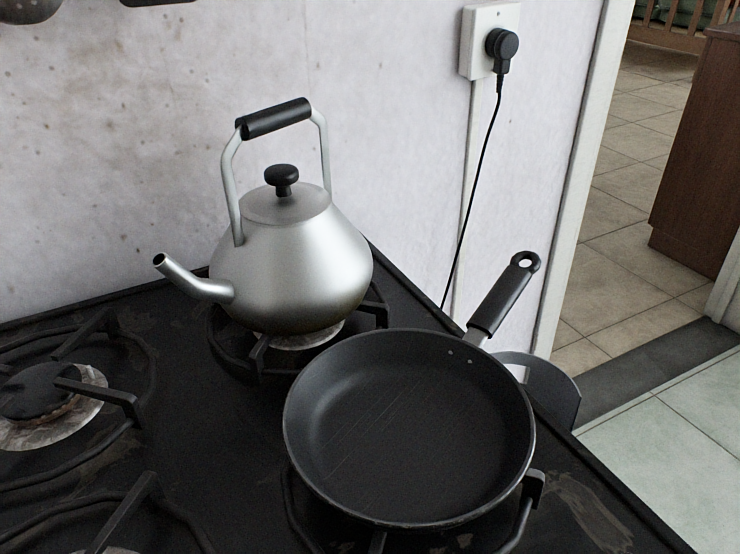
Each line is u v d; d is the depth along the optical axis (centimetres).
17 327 63.3
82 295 68.0
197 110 63.4
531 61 82.9
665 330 191.7
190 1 52.8
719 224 205.6
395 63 72.2
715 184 202.6
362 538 42.1
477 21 71.3
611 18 84.6
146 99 60.2
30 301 65.4
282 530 42.7
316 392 46.3
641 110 373.3
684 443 153.5
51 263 64.3
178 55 59.6
